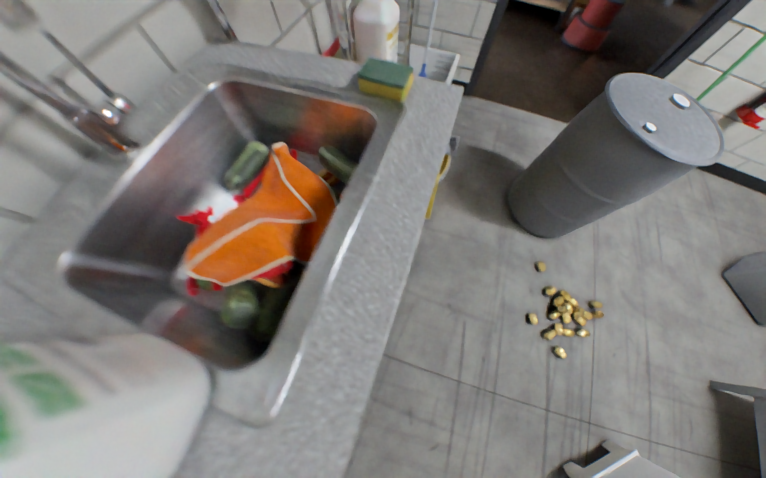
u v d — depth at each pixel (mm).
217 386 224
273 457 204
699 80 1106
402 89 366
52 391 114
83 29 283
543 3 2014
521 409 968
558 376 1019
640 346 1069
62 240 279
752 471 848
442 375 1019
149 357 191
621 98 688
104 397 133
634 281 1197
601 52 2068
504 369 1030
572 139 843
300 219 403
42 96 228
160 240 393
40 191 296
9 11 116
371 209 307
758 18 817
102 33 304
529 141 1563
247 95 435
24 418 94
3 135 246
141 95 384
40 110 271
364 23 639
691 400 972
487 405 974
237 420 213
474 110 1664
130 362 172
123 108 306
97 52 310
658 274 1215
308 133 483
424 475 874
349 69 421
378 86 373
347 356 241
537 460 894
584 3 2195
